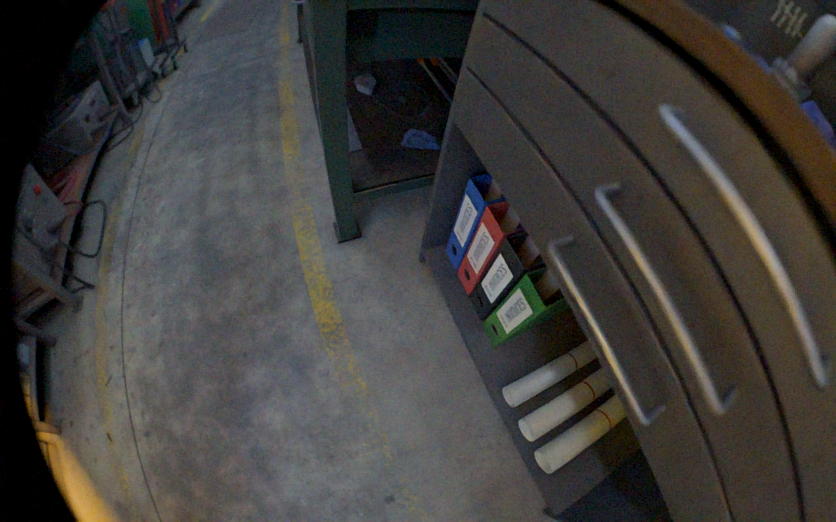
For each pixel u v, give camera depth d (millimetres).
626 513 516
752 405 183
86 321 521
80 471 288
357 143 876
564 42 246
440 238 911
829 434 109
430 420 795
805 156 105
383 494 672
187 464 524
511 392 745
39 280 295
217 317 739
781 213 138
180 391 607
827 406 115
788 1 194
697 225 205
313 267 896
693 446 249
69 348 443
